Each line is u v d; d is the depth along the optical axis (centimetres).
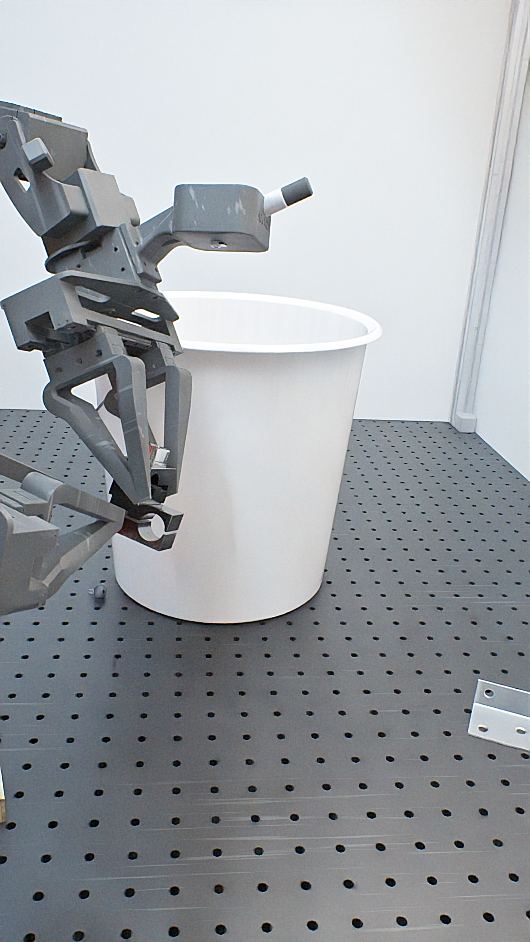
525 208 112.5
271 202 41.3
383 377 130.8
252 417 61.4
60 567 34.4
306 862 46.1
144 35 108.9
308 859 46.4
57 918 41.7
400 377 131.1
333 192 119.1
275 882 44.7
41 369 124.7
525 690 63.4
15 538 28.2
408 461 114.3
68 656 64.0
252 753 54.6
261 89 112.9
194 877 44.7
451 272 125.4
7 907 42.2
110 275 42.6
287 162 116.9
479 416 128.2
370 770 53.7
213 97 112.7
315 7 109.7
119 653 64.8
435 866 46.4
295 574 70.7
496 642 69.9
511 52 111.6
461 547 88.0
